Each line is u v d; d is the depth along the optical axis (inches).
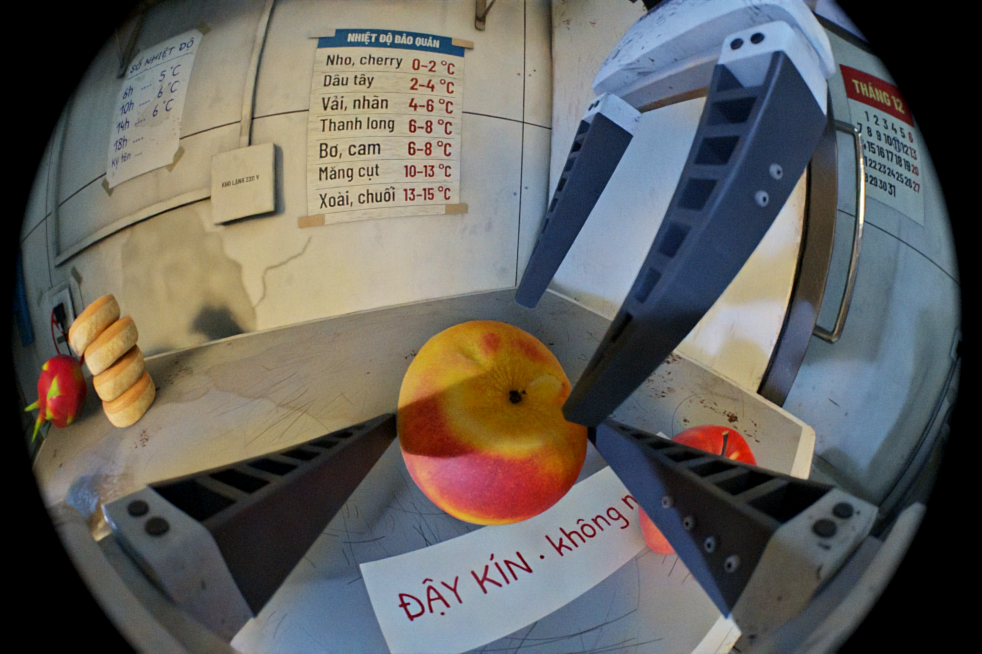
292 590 4.02
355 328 16.60
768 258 11.39
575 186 4.42
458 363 3.95
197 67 8.10
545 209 28.20
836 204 6.64
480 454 3.22
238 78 10.84
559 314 19.44
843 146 11.03
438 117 19.81
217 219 13.59
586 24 15.84
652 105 3.68
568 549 5.82
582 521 6.55
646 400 11.22
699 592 3.94
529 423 3.63
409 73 17.12
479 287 27.86
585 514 6.74
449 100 19.56
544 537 6.19
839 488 15.09
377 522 6.35
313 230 18.91
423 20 15.29
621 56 3.06
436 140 20.57
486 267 27.43
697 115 12.41
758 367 12.85
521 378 4.21
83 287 7.43
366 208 20.18
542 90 22.81
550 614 4.31
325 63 13.77
